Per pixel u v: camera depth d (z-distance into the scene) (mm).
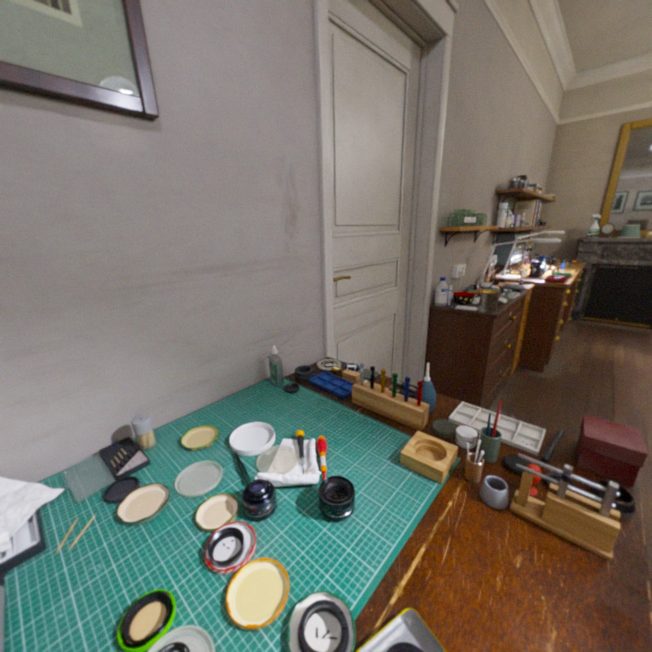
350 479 598
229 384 933
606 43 2975
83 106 571
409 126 1580
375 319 1703
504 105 2270
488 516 518
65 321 612
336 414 809
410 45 1454
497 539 479
